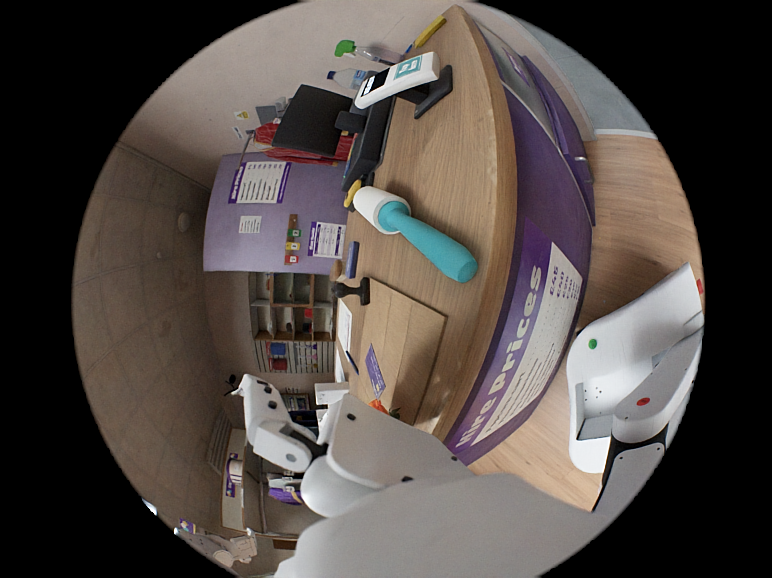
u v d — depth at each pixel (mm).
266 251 1268
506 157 91
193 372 1457
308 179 1217
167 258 968
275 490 643
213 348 2181
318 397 490
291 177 1154
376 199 186
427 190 171
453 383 133
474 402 208
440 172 149
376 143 298
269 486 733
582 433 232
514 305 176
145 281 637
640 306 133
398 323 218
